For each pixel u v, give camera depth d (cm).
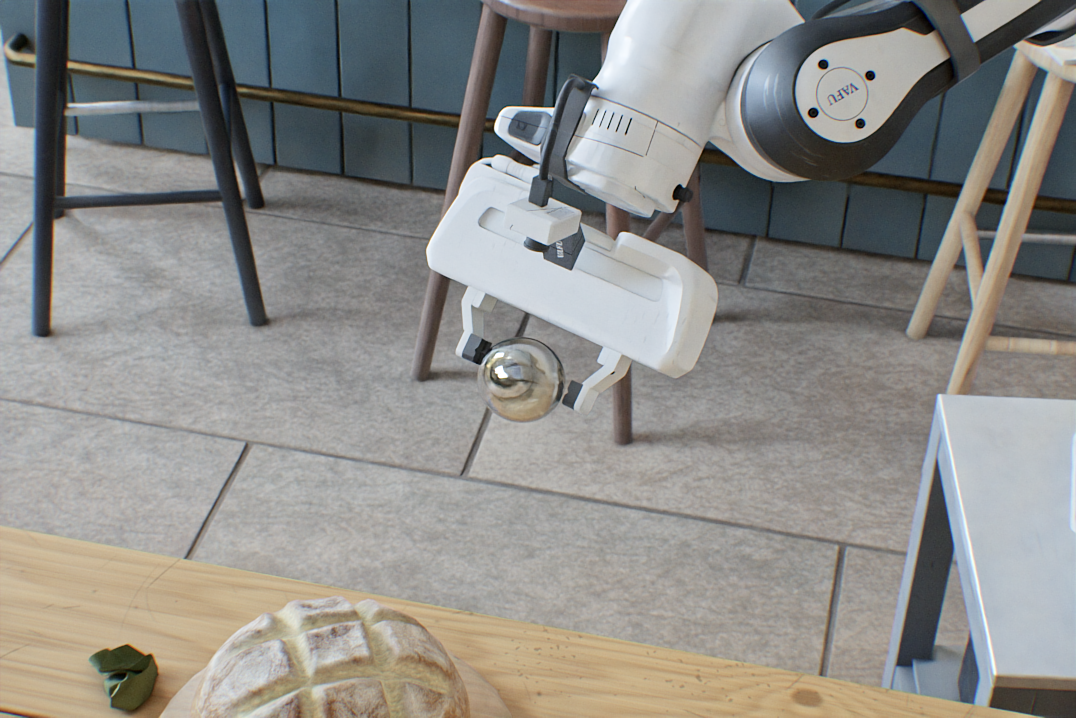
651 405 287.3
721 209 318.4
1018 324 305.2
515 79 312.9
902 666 218.5
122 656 143.0
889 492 273.0
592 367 294.3
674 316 125.3
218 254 315.9
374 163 328.9
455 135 321.9
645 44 127.3
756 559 261.6
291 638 130.6
